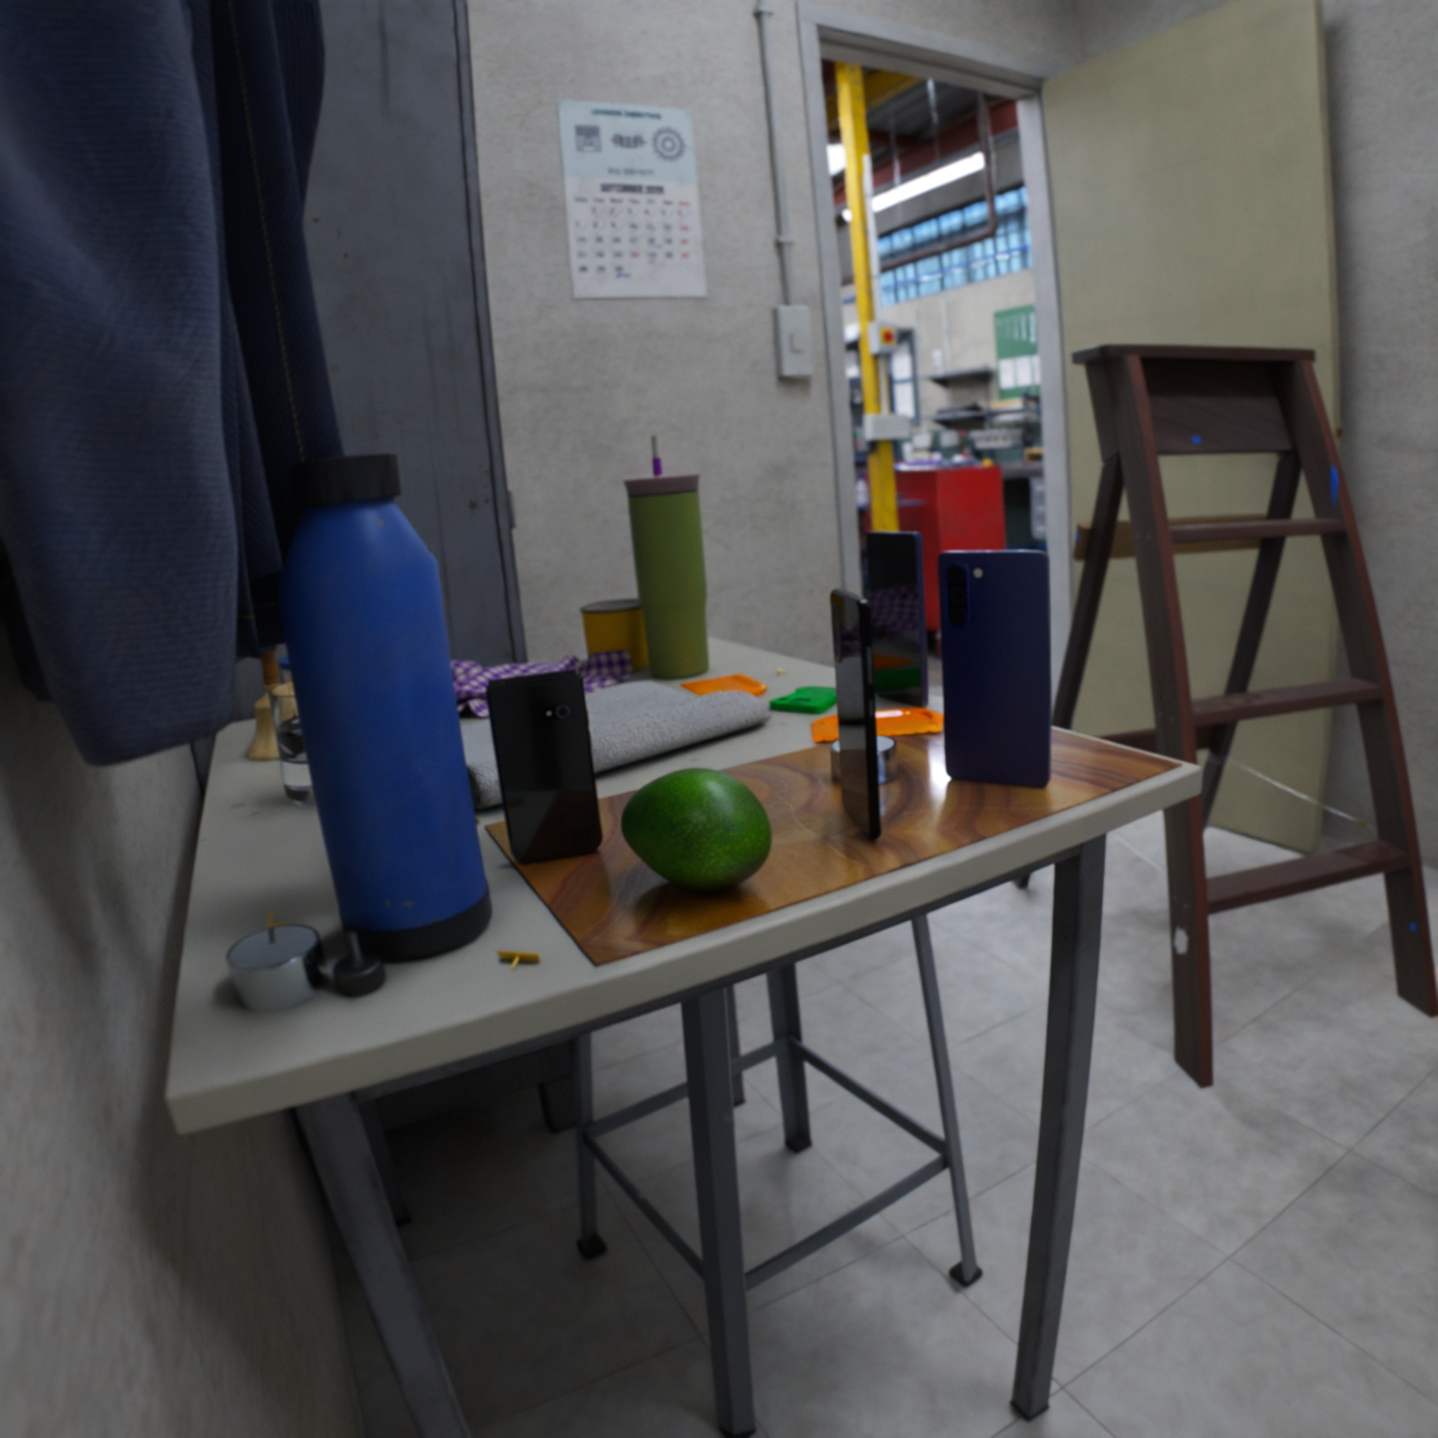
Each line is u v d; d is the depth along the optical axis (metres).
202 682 0.385
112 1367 0.295
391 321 1.085
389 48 1.010
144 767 0.714
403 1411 0.893
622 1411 0.894
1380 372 1.810
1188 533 1.421
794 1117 1.319
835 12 1.909
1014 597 0.614
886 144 6.667
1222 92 1.814
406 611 0.441
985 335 6.697
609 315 1.823
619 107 1.741
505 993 0.435
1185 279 2.037
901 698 0.901
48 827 0.404
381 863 0.454
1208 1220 1.065
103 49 0.311
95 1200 0.332
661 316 1.875
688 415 1.944
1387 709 1.427
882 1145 1.311
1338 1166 1.107
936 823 0.595
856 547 2.186
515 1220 1.204
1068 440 2.530
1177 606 1.402
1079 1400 0.849
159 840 0.715
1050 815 0.592
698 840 0.488
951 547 4.340
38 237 0.283
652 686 0.968
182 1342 0.384
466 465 1.165
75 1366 0.266
